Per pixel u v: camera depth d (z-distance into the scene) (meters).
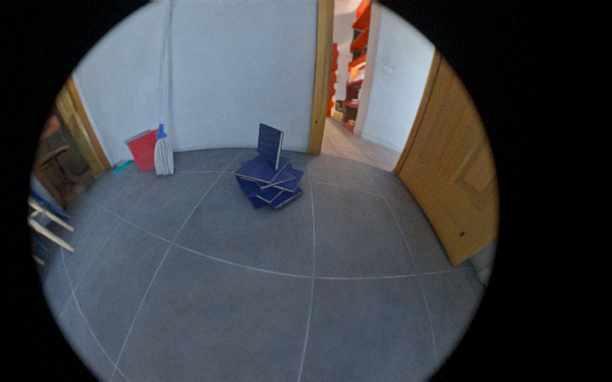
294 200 0.460
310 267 0.293
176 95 0.591
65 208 0.481
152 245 0.324
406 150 0.552
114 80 0.394
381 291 0.216
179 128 0.786
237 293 0.253
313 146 0.725
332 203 0.449
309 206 0.439
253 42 0.346
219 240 0.351
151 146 0.660
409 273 0.225
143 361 0.100
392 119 1.051
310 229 0.373
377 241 0.323
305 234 0.361
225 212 0.424
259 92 0.567
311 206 0.439
